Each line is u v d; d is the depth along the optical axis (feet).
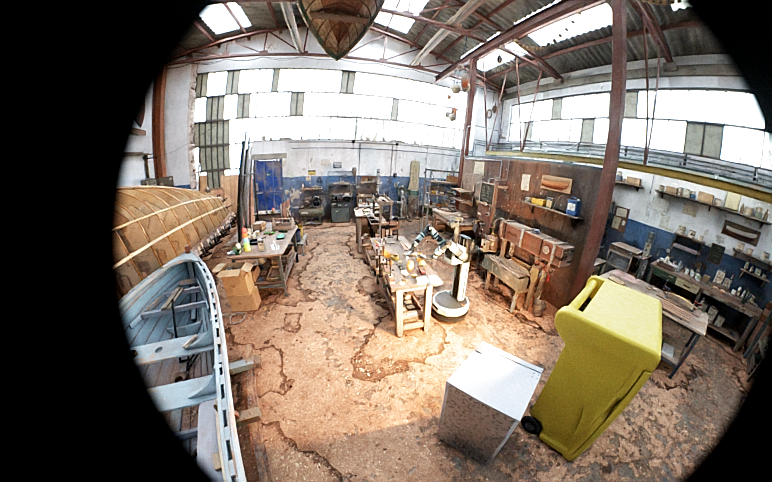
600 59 13.817
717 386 4.868
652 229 13.380
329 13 7.656
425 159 26.170
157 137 10.618
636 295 4.604
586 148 17.994
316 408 4.915
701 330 5.214
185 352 2.924
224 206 14.426
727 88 6.522
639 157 13.638
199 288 4.911
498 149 29.638
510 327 9.780
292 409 4.632
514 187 13.896
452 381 3.893
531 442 4.643
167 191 7.563
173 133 11.853
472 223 16.228
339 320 8.891
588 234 9.499
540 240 10.047
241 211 11.576
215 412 2.100
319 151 20.563
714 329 7.654
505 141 28.167
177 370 3.210
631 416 4.902
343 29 10.312
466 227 16.150
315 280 11.570
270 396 4.752
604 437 4.432
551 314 10.771
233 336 6.334
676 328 9.151
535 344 8.711
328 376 6.113
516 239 11.519
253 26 11.604
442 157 27.038
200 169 15.251
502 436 3.401
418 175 25.222
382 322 9.244
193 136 13.720
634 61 11.788
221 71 12.833
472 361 4.440
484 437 3.704
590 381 3.674
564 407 4.205
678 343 6.999
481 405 3.513
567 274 10.699
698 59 7.463
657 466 3.083
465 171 19.054
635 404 5.307
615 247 14.256
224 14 8.351
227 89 14.038
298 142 19.199
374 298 10.901
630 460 3.532
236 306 7.586
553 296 11.552
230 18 9.102
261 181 18.656
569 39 13.209
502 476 3.759
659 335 3.102
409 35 18.814
